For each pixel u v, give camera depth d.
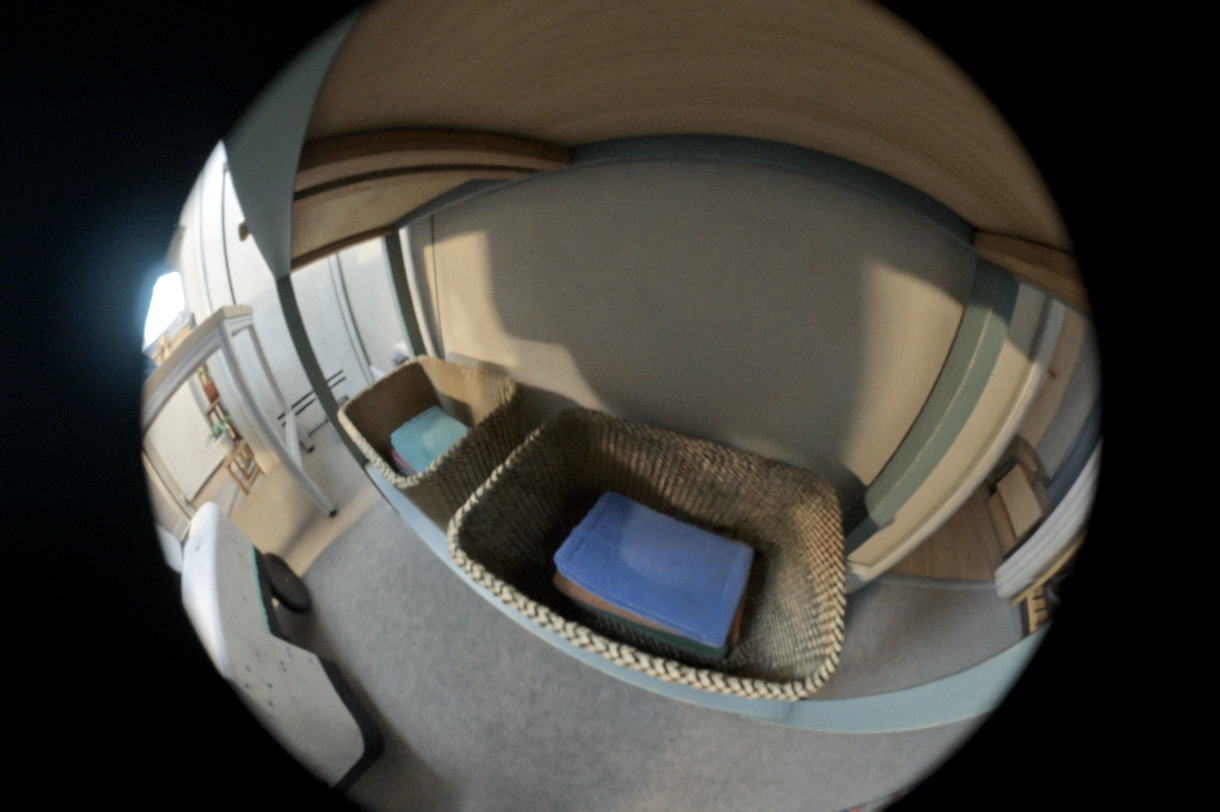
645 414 0.399
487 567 0.238
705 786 0.122
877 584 0.388
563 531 0.384
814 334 0.234
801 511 0.276
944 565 0.332
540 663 0.344
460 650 0.333
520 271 0.353
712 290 0.263
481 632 0.375
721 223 0.219
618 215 0.256
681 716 0.260
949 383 0.136
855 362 0.223
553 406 0.485
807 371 0.258
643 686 0.208
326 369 0.808
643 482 0.371
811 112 0.061
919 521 0.250
